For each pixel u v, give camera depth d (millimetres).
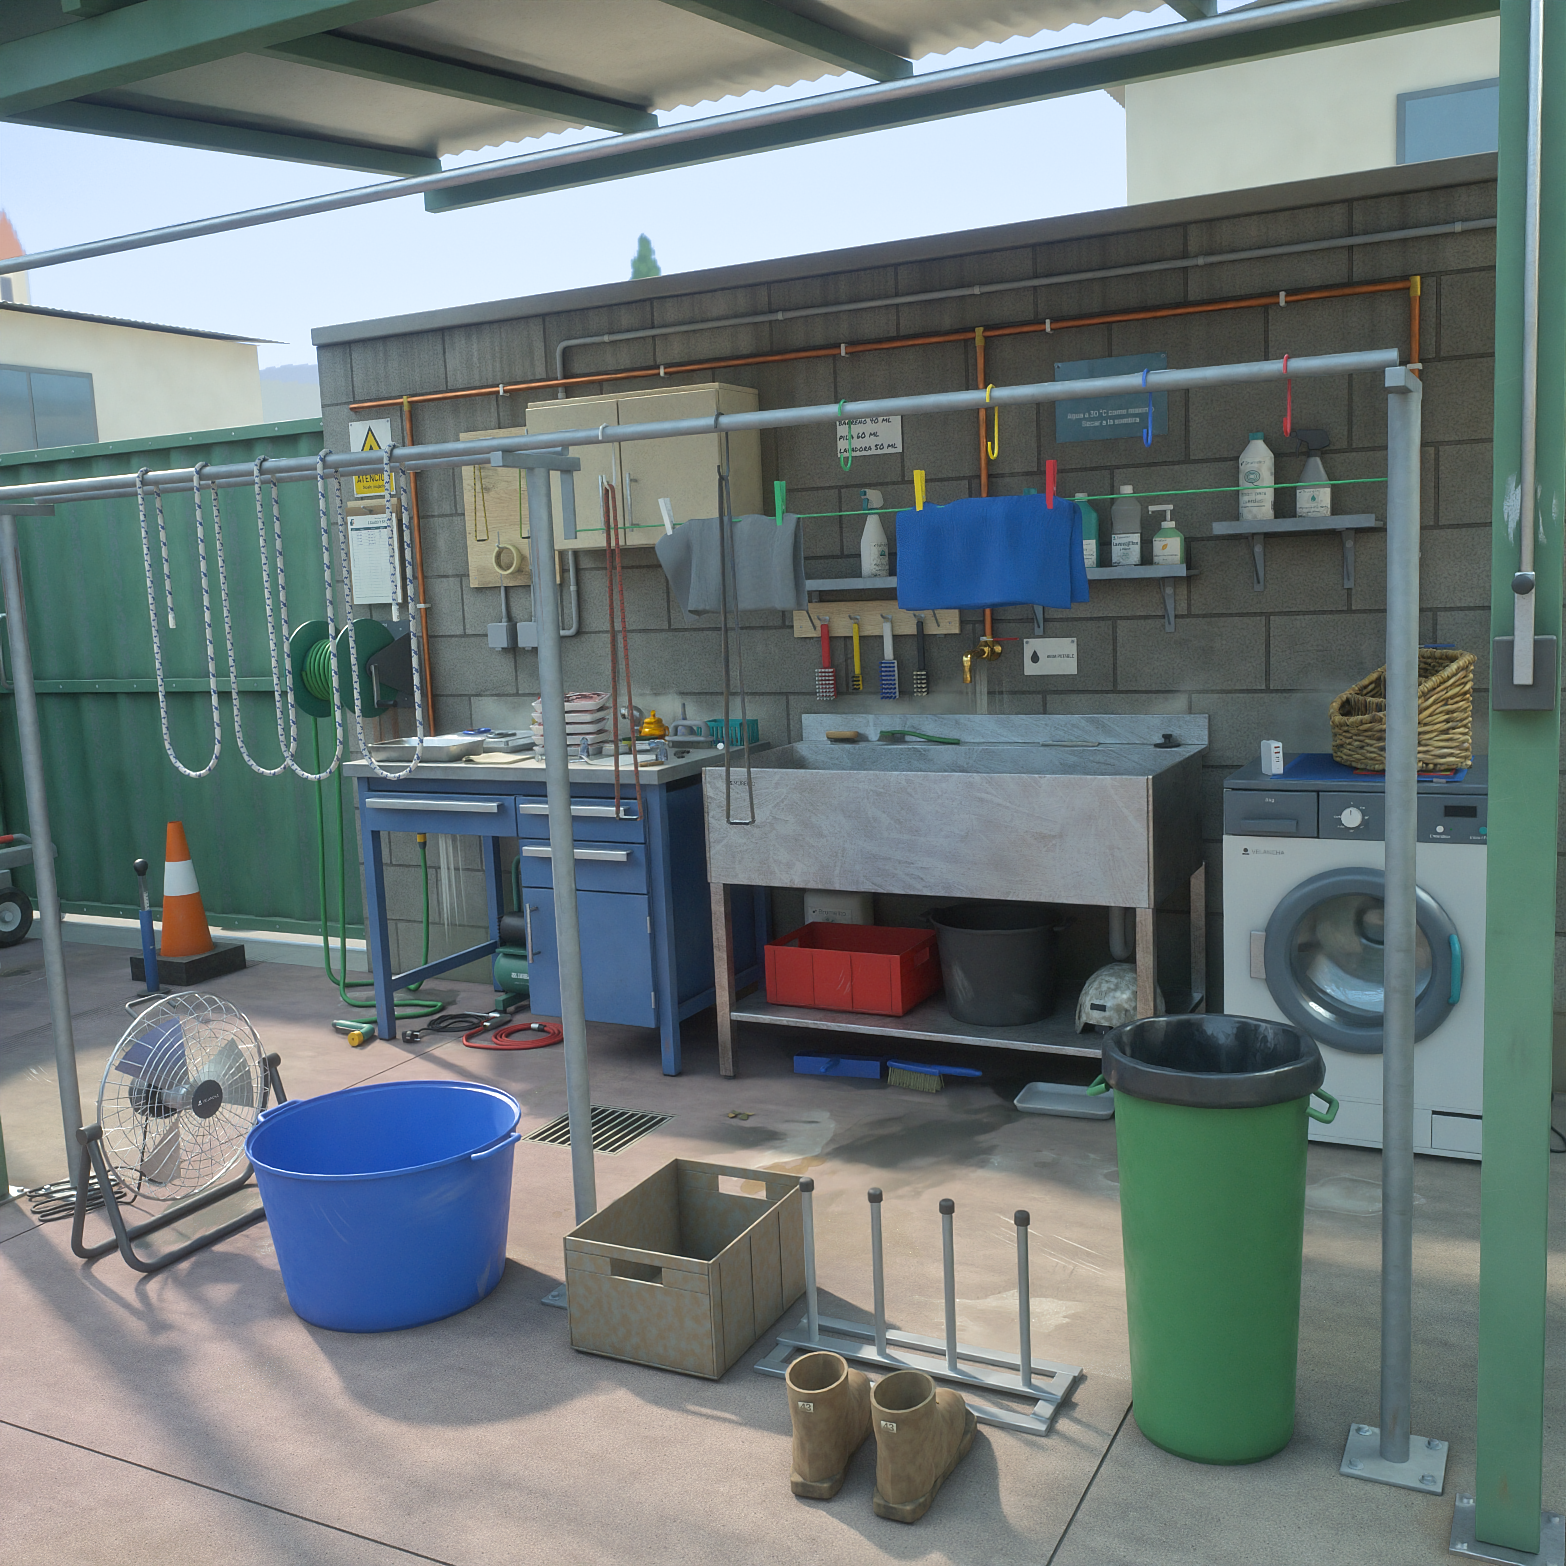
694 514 4437
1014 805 3736
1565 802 3747
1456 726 3436
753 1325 2757
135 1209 3518
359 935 5927
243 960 5751
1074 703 4270
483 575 5103
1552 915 1968
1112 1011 3791
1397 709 2163
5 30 3153
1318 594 3939
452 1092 3275
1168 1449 2376
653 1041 4613
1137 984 3664
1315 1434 2411
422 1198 2833
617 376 4745
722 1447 2451
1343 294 3784
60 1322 2981
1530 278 1862
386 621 5333
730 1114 3945
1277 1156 2263
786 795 4017
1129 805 3607
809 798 3988
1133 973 3854
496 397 5001
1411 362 3735
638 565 4846
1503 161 1875
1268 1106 2242
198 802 6286
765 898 4726
